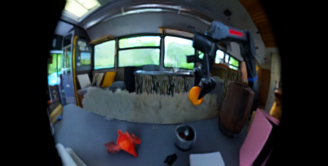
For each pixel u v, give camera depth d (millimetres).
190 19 1267
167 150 171
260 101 1519
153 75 1103
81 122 156
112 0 638
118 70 1575
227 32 175
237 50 1601
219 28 176
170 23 1389
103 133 171
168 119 293
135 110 294
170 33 1548
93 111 246
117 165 103
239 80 1407
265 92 1187
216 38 187
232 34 170
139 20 1274
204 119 304
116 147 131
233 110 163
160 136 220
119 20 1154
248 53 164
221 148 144
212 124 260
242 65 1863
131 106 294
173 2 935
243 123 113
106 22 1068
